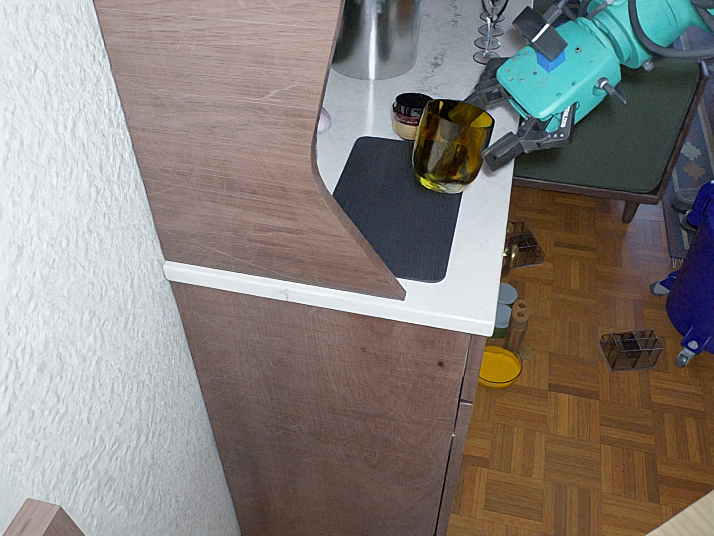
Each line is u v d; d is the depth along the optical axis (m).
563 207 2.283
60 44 0.588
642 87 1.833
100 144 0.673
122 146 0.714
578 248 2.134
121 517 0.851
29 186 0.578
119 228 0.735
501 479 1.565
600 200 2.309
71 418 0.701
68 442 0.703
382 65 1.122
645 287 2.009
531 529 1.478
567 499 1.528
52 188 0.609
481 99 0.760
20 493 0.635
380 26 1.071
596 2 0.692
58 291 0.644
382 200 0.901
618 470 1.578
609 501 1.523
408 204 0.895
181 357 0.956
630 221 2.212
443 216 0.876
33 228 0.592
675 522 0.773
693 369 1.789
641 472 1.574
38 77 0.567
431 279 0.793
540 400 1.722
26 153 0.567
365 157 0.973
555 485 1.553
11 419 0.604
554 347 1.846
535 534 1.470
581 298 1.978
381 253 0.826
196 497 1.107
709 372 1.781
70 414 0.698
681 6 0.661
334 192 0.914
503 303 1.870
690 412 1.692
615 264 2.081
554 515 1.501
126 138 0.719
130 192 0.745
